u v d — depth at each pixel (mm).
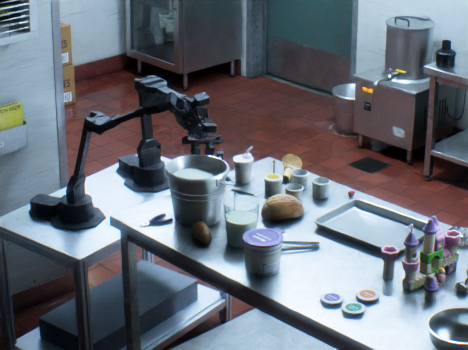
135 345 3805
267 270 3259
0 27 4107
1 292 3993
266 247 3226
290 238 3521
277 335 4106
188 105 3742
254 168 4096
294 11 7623
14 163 4446
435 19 6529
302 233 3557
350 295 3147
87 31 7749
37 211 3985
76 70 7730
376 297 3105
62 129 4593
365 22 6952
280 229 3338
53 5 4428
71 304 4217
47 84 4492
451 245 3235
